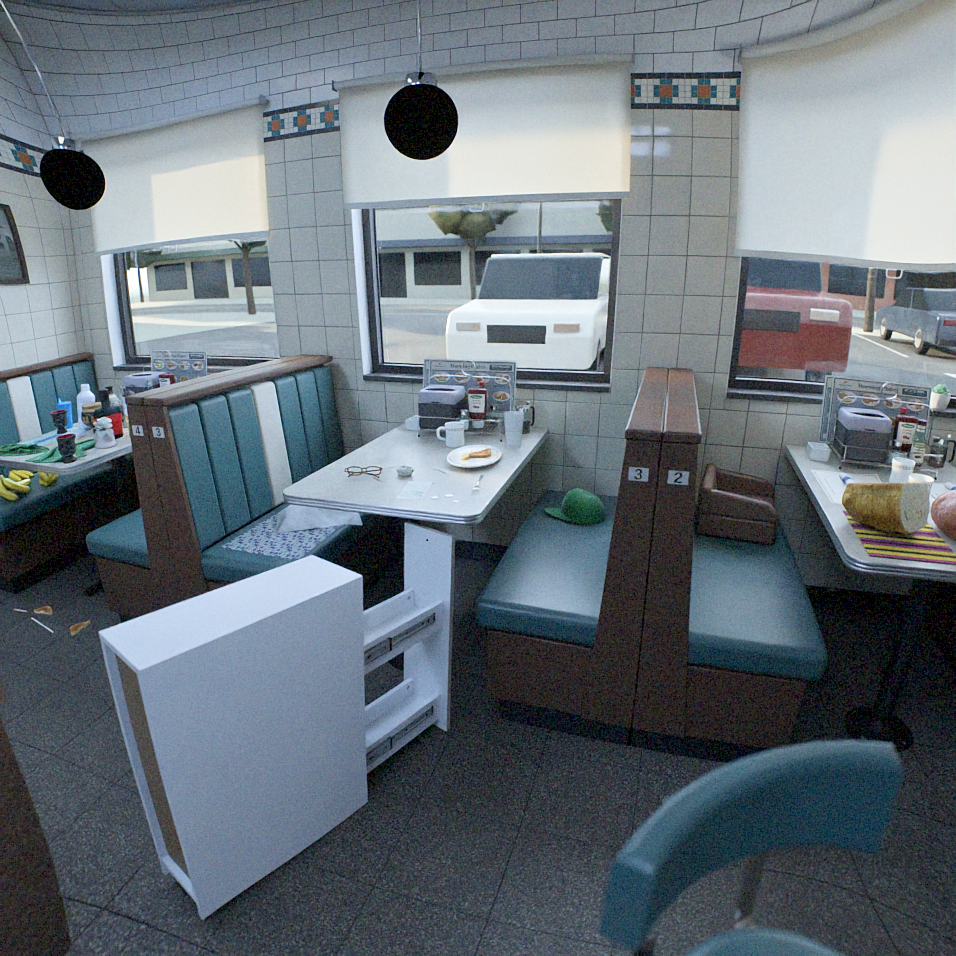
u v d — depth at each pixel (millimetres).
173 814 1180
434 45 2373
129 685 1192
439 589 1856
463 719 2032
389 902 1397
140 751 1269
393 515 1861
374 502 1890
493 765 1839
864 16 1898
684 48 2099
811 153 2071
